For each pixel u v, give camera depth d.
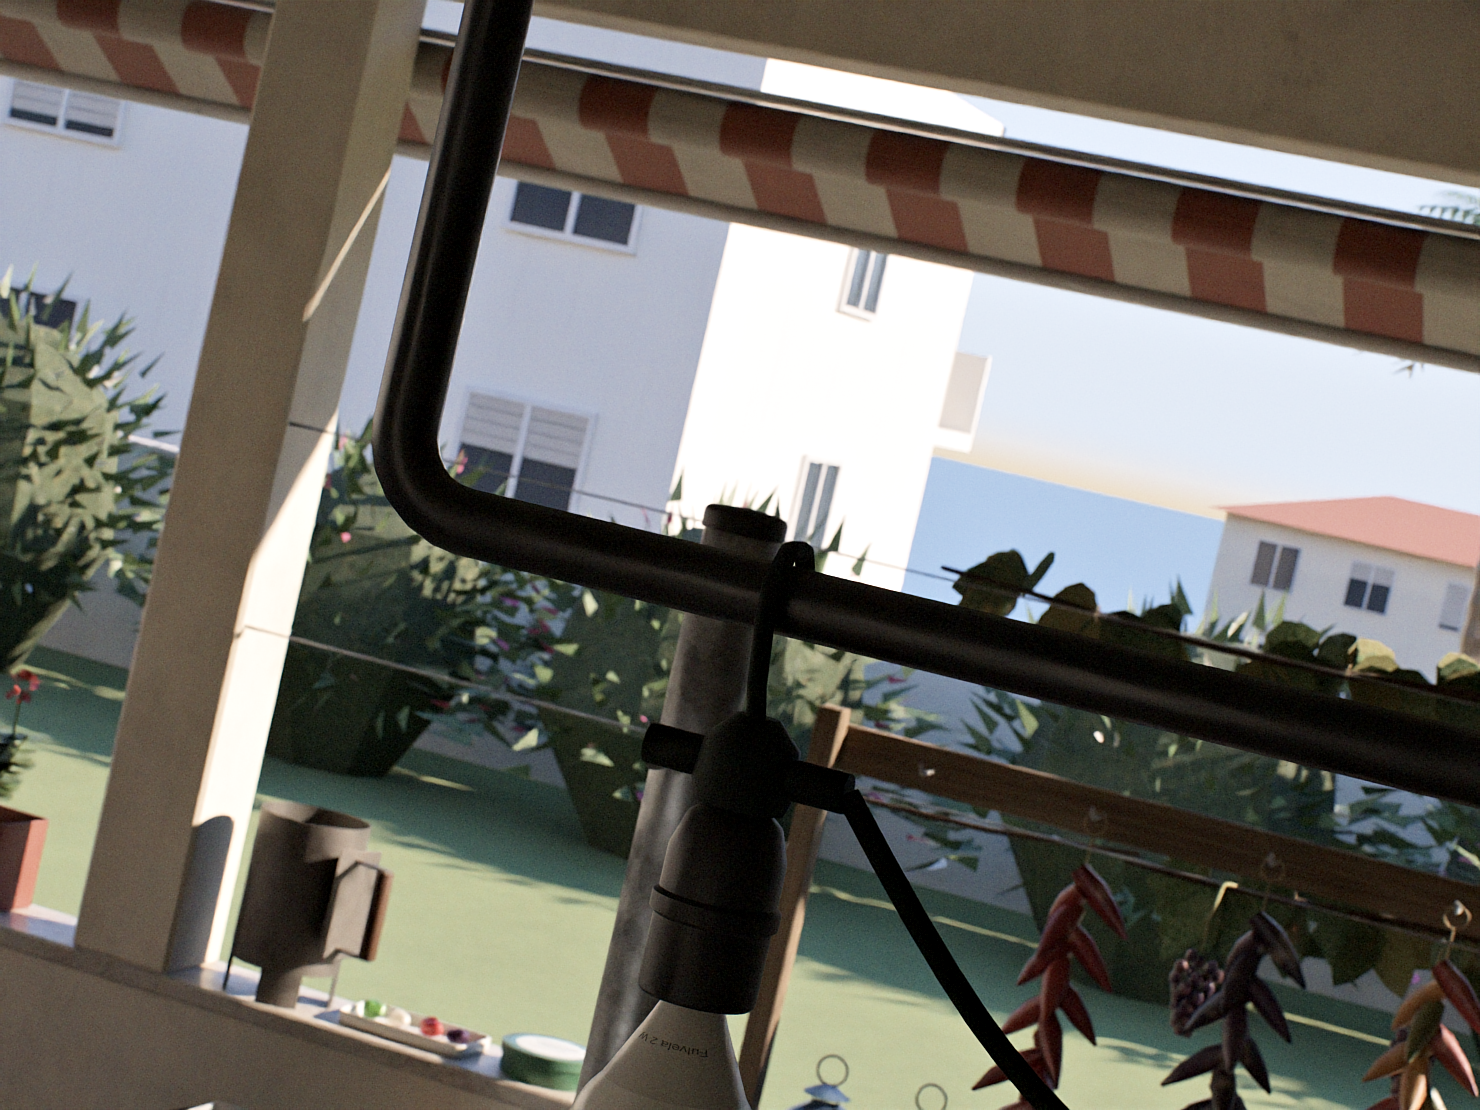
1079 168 4.224
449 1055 4.337
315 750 12.927
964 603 4.107
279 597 4.516
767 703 12.068
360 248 4.500
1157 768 11.458
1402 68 3.901
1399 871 3.699
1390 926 3.912
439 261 0.715
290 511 4.486
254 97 4.848
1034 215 4.258
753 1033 3.921
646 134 4.435
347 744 12.900
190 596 4.452
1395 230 4.079
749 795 0.685
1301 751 0.649
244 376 4.431
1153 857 11.419
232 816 4.537
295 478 4.477
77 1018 4.498
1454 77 3.880
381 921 4.371
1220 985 11.863
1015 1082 0.672
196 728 4.444
